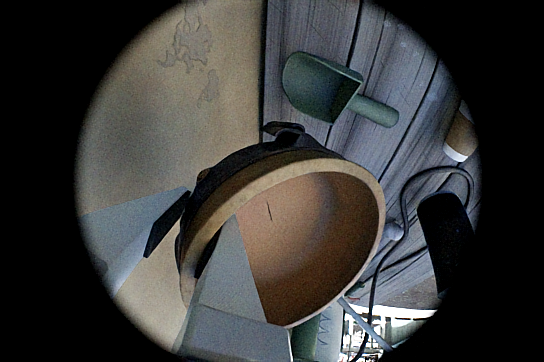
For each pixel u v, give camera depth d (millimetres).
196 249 60
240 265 58
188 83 145
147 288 145
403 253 509
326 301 115
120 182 105
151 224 53
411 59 219
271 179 61
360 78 213
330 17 215
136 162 115
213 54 166
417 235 443
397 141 303
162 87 120
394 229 406
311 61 236
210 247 59
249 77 264
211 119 195
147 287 145
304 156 69
